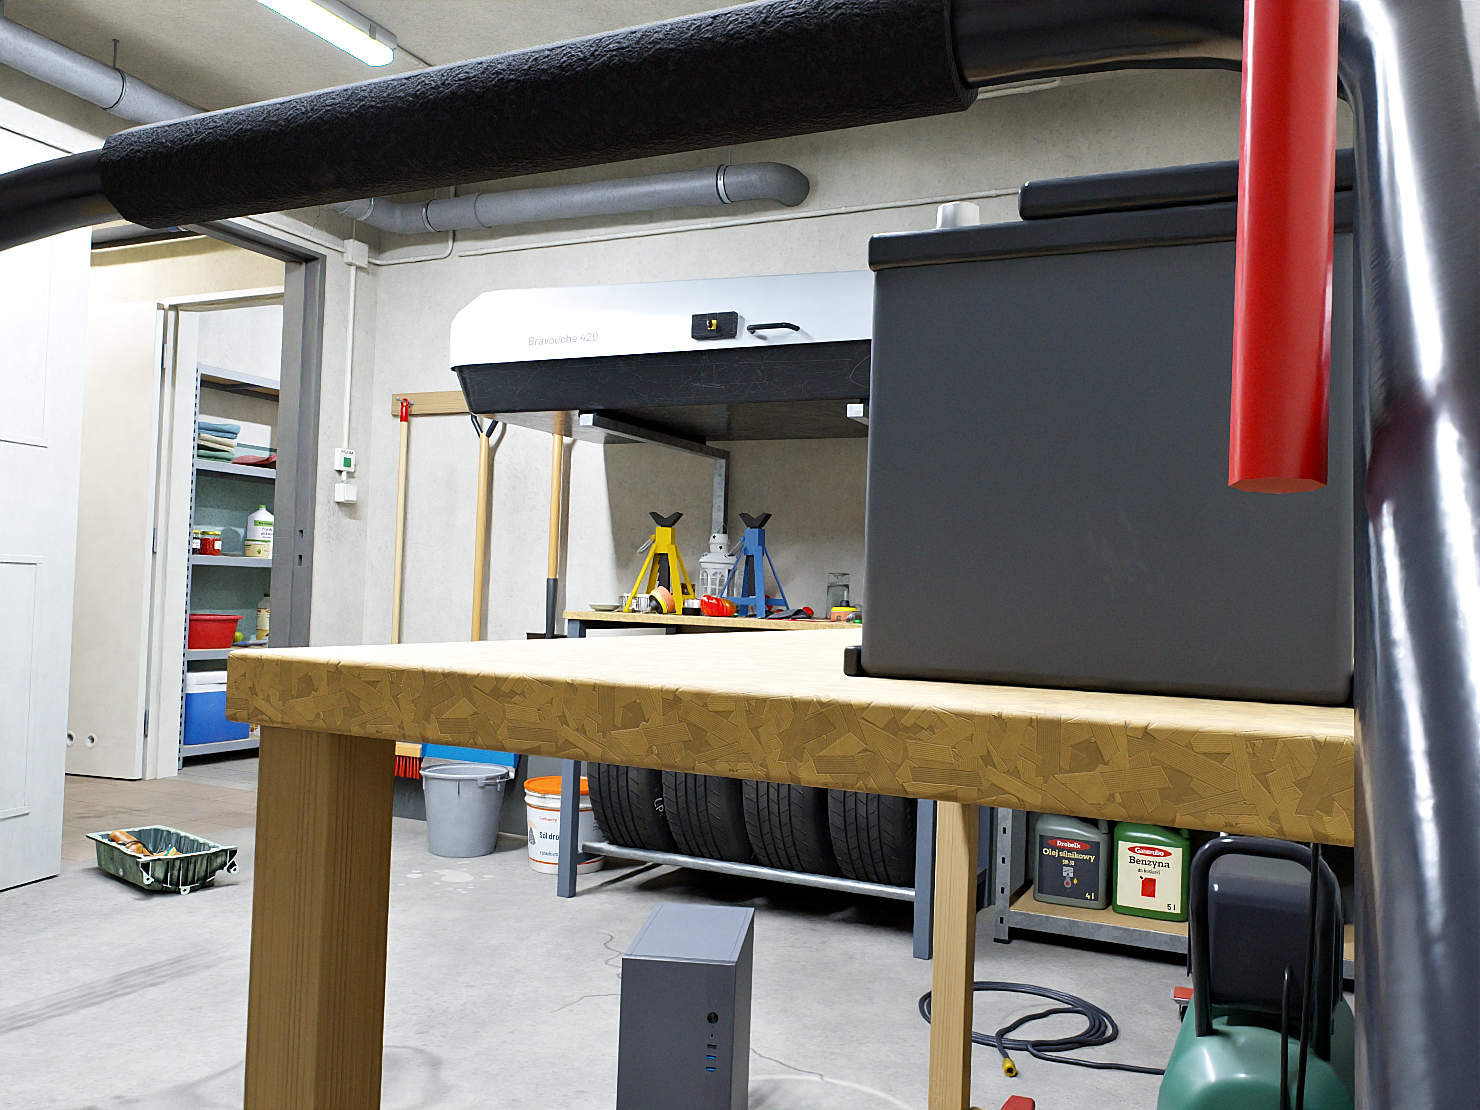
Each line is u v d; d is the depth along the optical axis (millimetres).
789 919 3184
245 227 3933
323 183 325
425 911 3136
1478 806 64
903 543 460
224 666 5834
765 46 259
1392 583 83
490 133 295
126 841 3342
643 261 3995
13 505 3169
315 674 473
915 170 3590
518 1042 2264
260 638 5885
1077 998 2602
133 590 4928
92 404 5015
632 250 4015
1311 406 102
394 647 555
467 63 300
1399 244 118
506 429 4215
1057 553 436
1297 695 403
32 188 370
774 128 272
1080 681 432
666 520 3467
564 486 4100
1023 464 443
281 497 4265
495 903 3239
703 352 2942
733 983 1648
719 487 3801
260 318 5984
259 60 3429
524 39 3237
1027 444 442
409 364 4419
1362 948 68
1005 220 3465
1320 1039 1493
